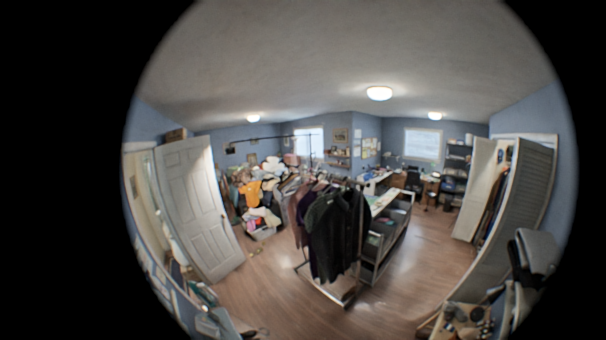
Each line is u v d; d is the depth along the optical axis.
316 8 0.296
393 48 0.622
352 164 3.676
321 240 0.856
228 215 2.826
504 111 0.989
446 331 0.344
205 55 0.301
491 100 0.948
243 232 2.355
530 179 0.376
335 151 3.827
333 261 1.015
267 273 1.559
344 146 3.702
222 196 3.169
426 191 3.269
